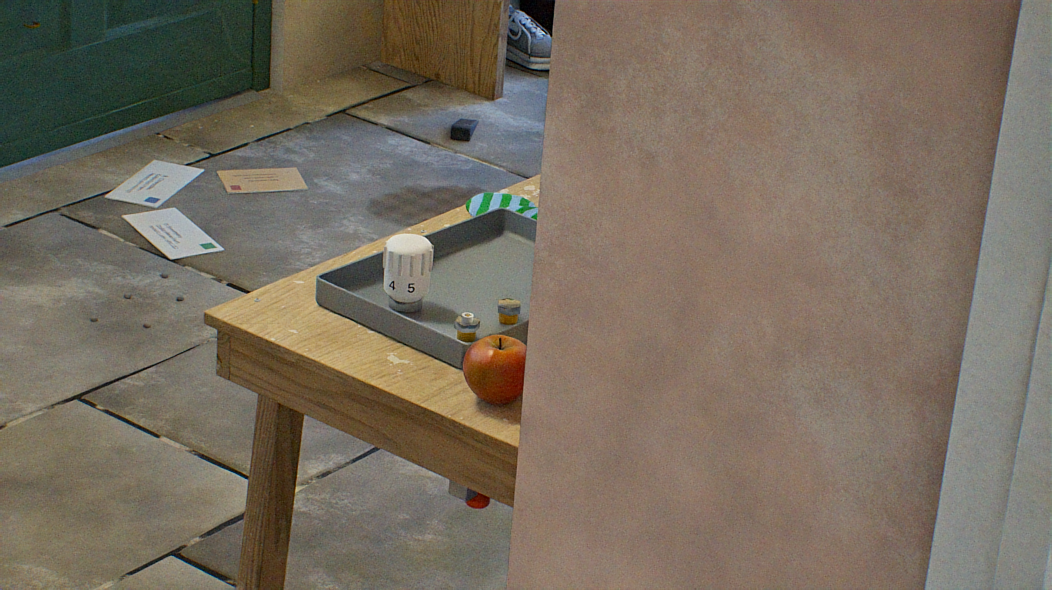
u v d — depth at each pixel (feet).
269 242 15.579
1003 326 5.220
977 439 5.341
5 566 11.877
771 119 5.567
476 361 7.905
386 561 12.163
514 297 8.758
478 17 18.055
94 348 14.054
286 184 16.429
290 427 8.705
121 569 11.932
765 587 5.973
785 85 5.518
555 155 5.987
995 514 5.369
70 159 16.570
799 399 5.746
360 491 12.774
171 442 13.147
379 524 12.483
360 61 18.657
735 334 5.806
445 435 7.996
